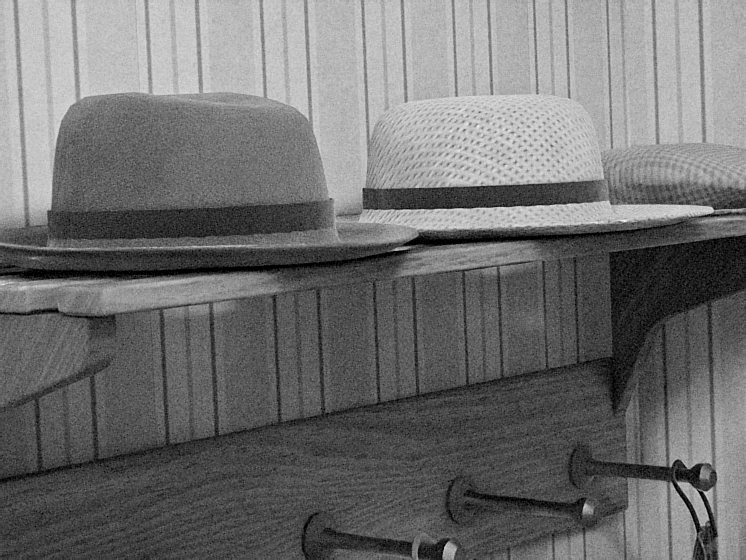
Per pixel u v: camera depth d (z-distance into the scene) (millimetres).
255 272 1193
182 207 1229
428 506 1789
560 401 1949
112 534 1491
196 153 1232
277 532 1633
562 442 1953
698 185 1689
